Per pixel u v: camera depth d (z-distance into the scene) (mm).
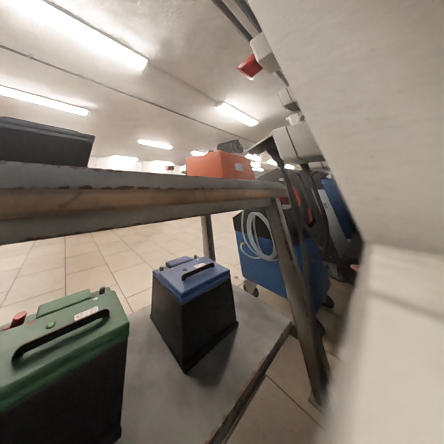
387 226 106
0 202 146
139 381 326
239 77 1798
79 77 1753
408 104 112
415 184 102
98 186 203
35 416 216
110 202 204
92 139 391
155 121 3038
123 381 280
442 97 102
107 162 6562
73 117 2908
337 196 1592
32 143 310
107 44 1322
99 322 313
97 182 204
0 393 207
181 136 3917
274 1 233
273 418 383
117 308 350
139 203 228
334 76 151
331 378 415
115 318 323
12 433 202
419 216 98
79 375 252
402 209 103
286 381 457
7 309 708
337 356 527
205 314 419
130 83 1927
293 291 497
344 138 134
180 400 298
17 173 160
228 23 1208
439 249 90
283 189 600
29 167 168
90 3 1088
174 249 1412
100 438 243
